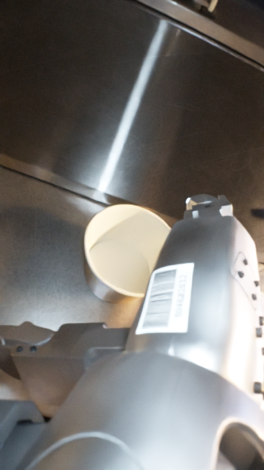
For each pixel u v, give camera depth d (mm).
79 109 396
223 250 95
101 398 56
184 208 422
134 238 385
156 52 424
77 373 101
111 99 406
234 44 445
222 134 441
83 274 358
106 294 322
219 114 442
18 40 382
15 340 119
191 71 435
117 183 403
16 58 380
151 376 59
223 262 90
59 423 54
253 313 86
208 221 119
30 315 312
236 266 90
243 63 456
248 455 71
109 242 385
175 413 50
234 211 439
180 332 77
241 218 441
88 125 398
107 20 410
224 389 58
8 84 377
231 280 85
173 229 124
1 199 370
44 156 384
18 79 380
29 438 58
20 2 384
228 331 76
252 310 86
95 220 318
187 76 433
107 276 359
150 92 419
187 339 74
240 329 78
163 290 90
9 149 374
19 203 376
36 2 389
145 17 423
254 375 78
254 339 82
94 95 401
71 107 394
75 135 393
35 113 383
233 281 85
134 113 413
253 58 457
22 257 342
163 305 86
